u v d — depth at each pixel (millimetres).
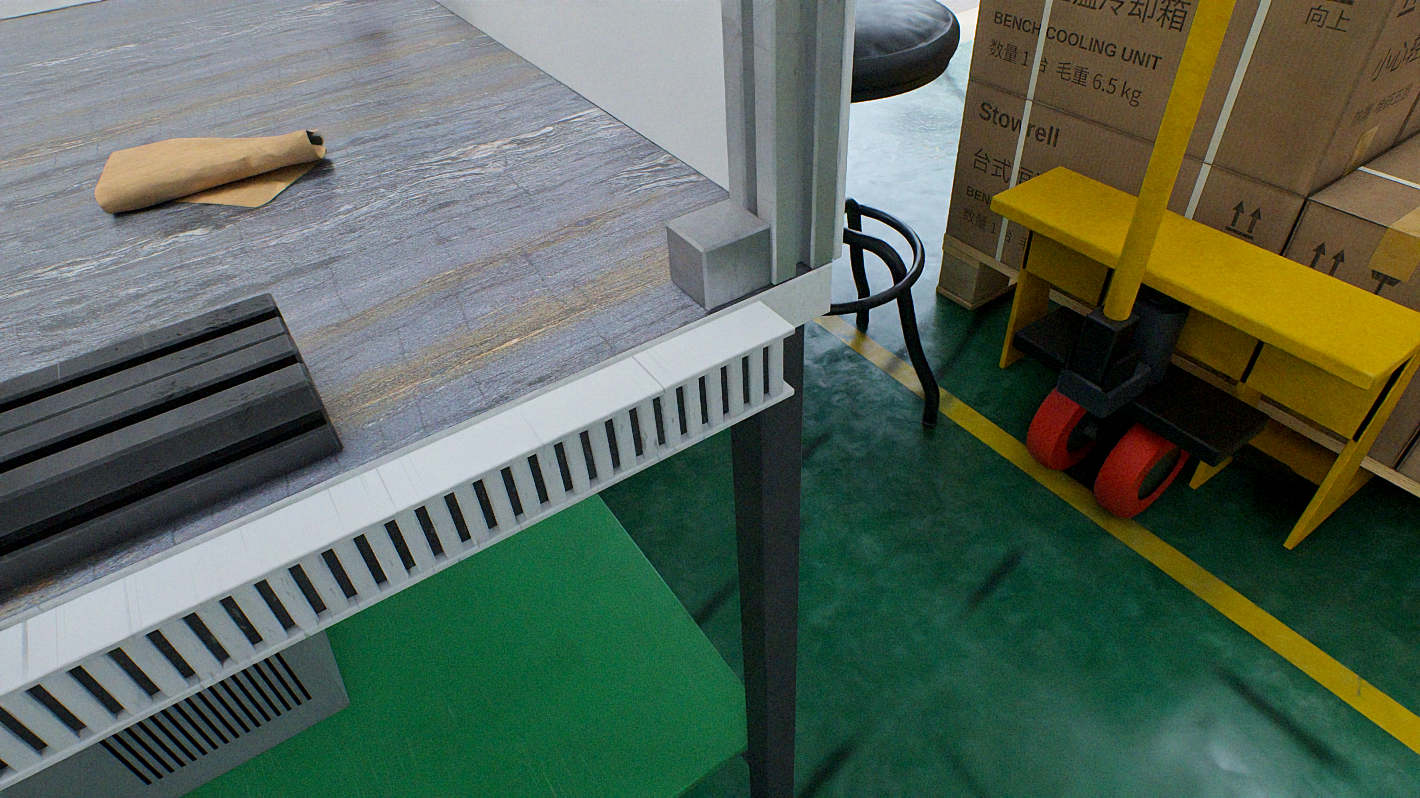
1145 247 991
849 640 1167
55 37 840
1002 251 1599
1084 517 1310
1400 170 1154
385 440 355
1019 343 1300
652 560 1293
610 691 879
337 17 837
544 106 628
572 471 373
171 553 317
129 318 438
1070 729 1054
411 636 944
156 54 779
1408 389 1104
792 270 428
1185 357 1364
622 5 526
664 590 973
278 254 481
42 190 565
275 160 536
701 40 465
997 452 1427
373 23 815
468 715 867
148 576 310
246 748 831
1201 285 1043
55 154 611
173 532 322
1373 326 963
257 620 319
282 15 854
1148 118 1250
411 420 364
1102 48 1265
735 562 1281
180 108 668
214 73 728
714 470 1432
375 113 637
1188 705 1069
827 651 1156
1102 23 1249
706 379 392
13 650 288
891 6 1106
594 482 388
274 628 326
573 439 362
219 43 793
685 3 464
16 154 615
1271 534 1265
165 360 339
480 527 359
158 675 307
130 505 312
